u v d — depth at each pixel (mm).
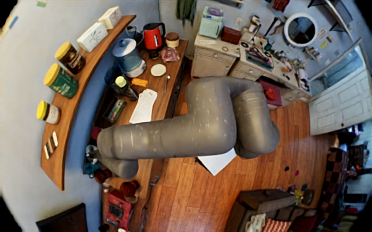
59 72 210
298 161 1491
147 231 1073
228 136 163
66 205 297
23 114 129
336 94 972
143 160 644
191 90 194
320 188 1235
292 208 689
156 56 827
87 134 601
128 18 454
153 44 801
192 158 1471
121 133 208
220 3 859
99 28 343
